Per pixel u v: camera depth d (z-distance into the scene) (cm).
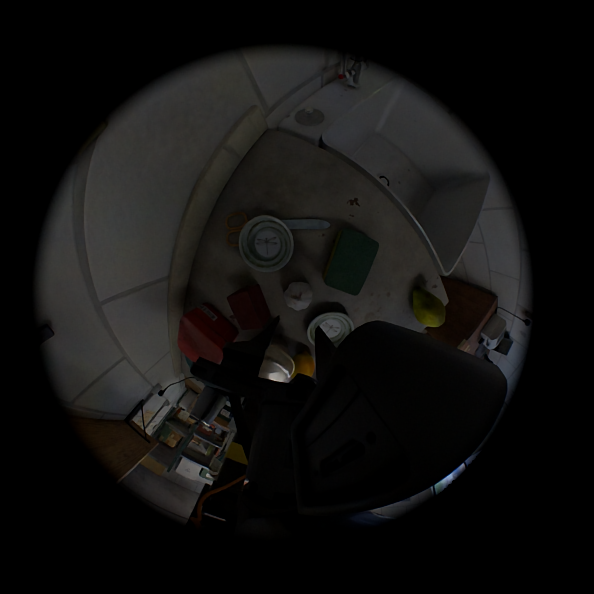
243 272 24.3
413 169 23.3
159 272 20.2
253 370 7.9
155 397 41.7
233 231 21.2
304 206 17.6
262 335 10.8
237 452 12.8
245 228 18.1
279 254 20.6
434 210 23.8
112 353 12.0
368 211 15.4
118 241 8.3
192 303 31.4
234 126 8.5
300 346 28.5
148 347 26.2
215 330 25.6
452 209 15.0
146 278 17.3
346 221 17.1
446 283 56.8
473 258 23.4
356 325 23.5
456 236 14.3
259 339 10.2
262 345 9.2
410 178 26.3
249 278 24.5
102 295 8.3
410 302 18.8
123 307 13.7
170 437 88.0
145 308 20.4
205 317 26.0
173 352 39.9
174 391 77.1
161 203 11.7
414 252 15.4
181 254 20.7
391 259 17.3
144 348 24.3
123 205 6.3
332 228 18.1
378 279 19.2
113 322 11.8
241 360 7.8
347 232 15.2
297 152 13.6
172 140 5.4
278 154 14.3
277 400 5.2
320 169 14.4
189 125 5.1
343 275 17.6
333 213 17.1
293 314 25.5
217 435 155.7
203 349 25.6
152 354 29.5
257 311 21.7
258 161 15.3
